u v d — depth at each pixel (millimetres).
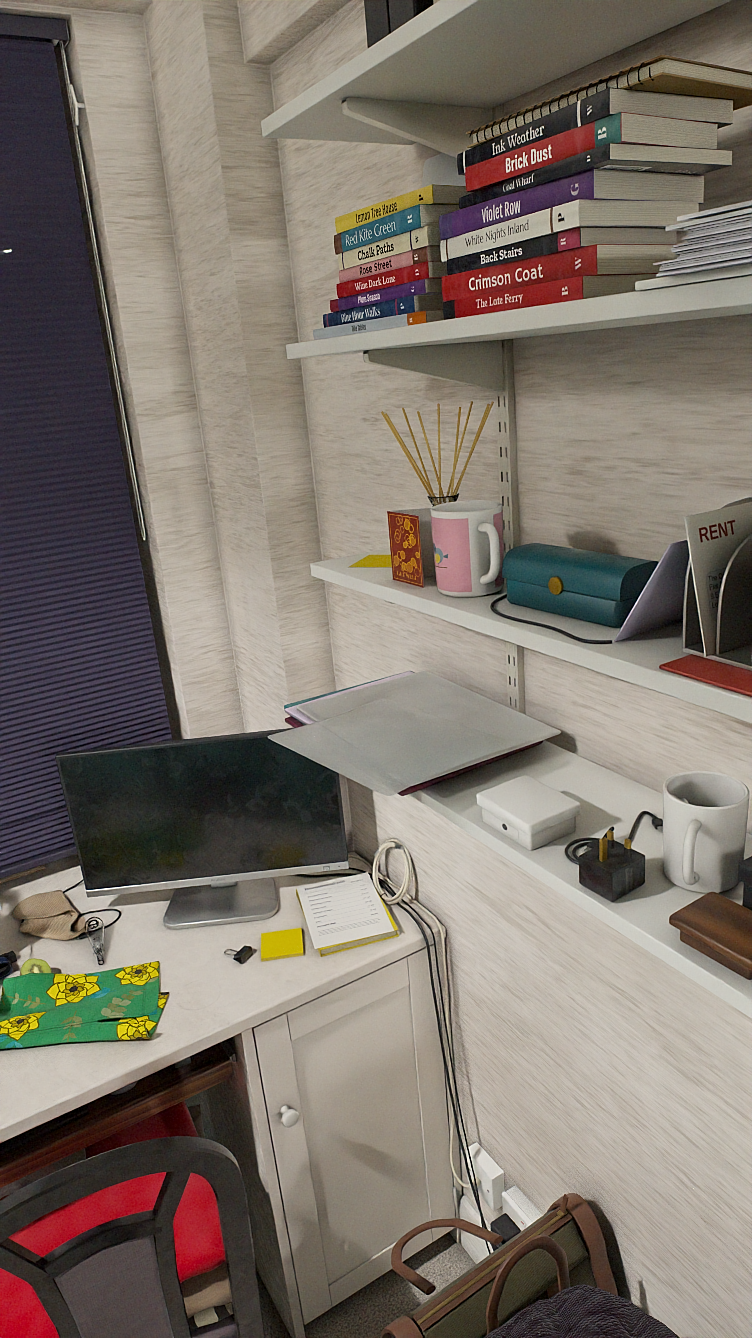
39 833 1850
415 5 768
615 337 948
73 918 1720
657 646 761
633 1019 1209
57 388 1655
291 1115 1501
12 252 1559
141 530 1817
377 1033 1607
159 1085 1440
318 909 1672
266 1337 1729
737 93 649
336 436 1533
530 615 883
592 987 1274
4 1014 1472
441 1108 1746
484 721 1201
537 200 702
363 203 1292
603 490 1019
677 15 755
